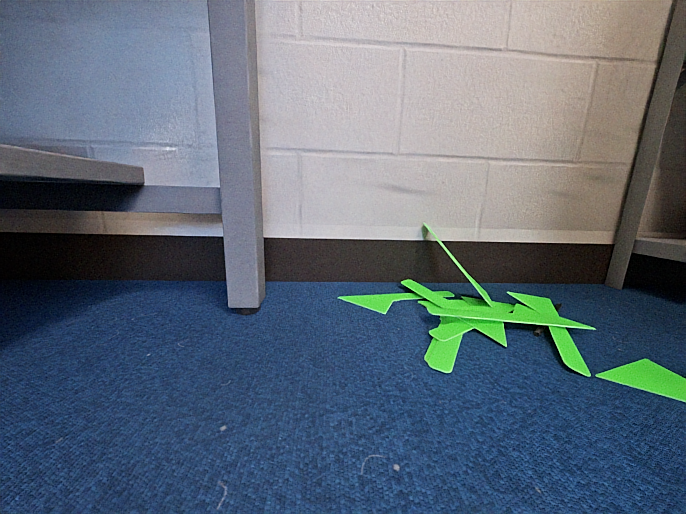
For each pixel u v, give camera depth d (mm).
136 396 238
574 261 599
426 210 558
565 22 497
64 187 355
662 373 290
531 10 489
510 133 535
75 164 258
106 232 525
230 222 367
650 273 619
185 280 550
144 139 493
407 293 511
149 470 175
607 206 582
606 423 224
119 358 291
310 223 548
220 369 278
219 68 326
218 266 549
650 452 199
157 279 546
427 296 472
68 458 182
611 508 162
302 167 523
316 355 307
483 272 591
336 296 490
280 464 182
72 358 288
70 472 173
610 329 394
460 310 396
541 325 385
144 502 157
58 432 201
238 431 206
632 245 556
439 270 583
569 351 320
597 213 584
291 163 520
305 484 170
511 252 585
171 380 259
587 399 251
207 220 533
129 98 477
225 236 371
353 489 168
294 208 539
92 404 228
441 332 356
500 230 578
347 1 467
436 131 524
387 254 567
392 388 258
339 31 476
